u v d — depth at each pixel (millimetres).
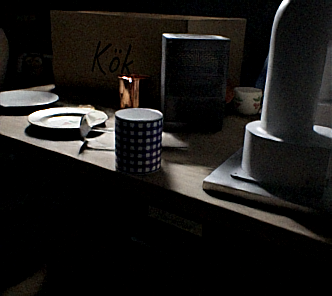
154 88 1126
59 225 1330
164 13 3372
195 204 607
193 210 613
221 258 642
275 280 595
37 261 1661
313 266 555
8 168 1697
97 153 768
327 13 553
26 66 1593
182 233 676
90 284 1304
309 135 609
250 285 623
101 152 775
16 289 1373
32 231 1892
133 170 674
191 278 1261
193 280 1277
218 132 932
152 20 1073
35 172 1667
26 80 1700
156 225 706
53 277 1433
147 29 1088
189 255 679
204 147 827
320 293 560
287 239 534
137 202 719
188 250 678
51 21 1272
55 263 1401
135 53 1130
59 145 803
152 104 1145
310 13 544
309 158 573
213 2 3100
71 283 1370
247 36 3014
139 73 1141
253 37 2990
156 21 1067
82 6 3232
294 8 550
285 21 560
